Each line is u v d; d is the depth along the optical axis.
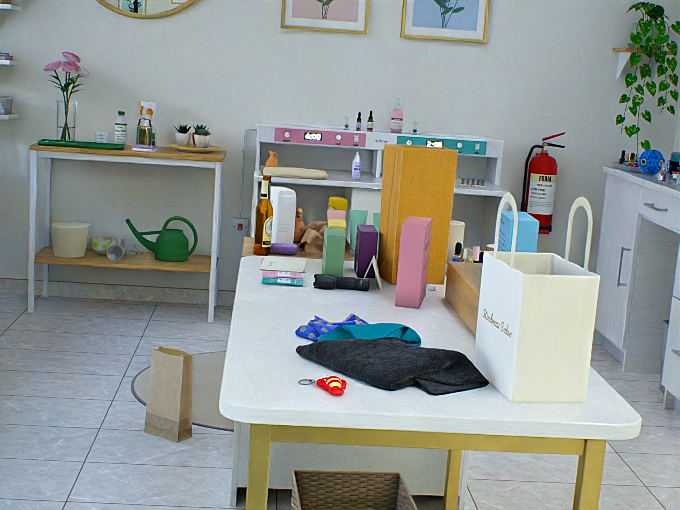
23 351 4.519
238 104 5.415
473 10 5.389
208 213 5.506
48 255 5.236
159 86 5.375
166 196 5.477
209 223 5.515
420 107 5.474
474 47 5.436
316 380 1.863
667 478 3.597
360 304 2.466
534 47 5.454
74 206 5.457
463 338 2.224
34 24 5.284
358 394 1.802
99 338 4.801
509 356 1.832
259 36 5.361
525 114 5.513
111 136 5.405
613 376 4.783
